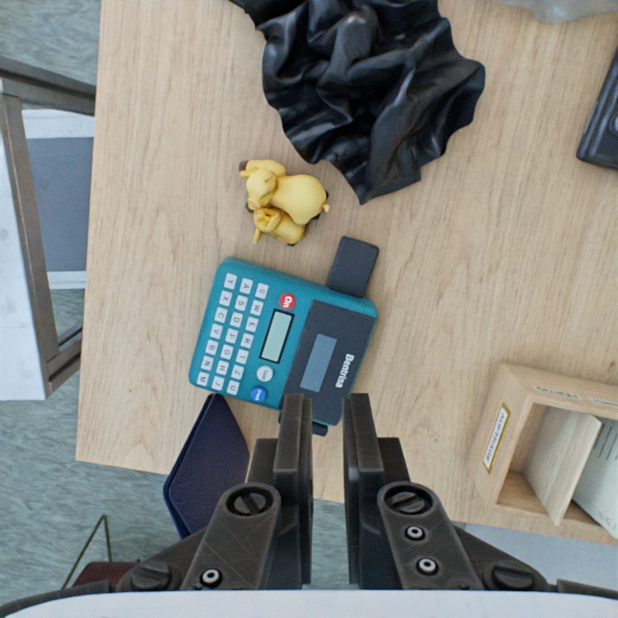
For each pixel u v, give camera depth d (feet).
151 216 1.818
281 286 1.706
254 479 0.390
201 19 1.655
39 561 5.140
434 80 1.531
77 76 3.992
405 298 1.868
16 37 3.933
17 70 1.940
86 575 4.339
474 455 1.950
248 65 1.686
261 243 1.832
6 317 2.004
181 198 1.799
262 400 1.790
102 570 4.395
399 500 0.336
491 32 1.643
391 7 1.525
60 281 3.899
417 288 1.858
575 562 3.136
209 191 1.791
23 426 4.766
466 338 1.900
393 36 1.633
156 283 1.878
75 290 4.425
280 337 1.740
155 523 4.993
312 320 1.713
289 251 1.836
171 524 4.991
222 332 1.746
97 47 3.936
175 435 2.032
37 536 5.066
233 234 1.826
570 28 1.634
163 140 1.752
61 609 0.231
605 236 1.794
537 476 1.887
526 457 1.987
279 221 1.735
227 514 0.324
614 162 1.630
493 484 1.746
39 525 5.033
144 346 1.941
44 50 3.951
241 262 1.759
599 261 1.816
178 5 1.647
